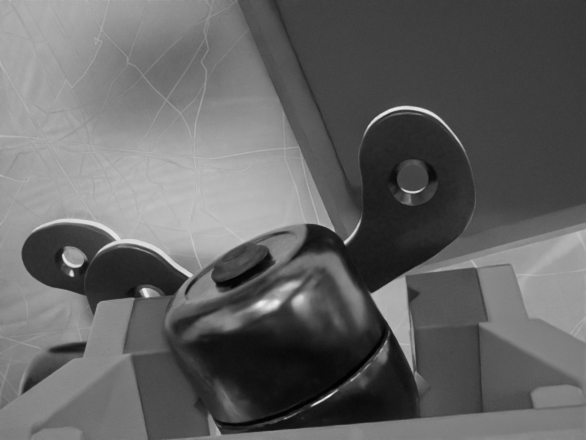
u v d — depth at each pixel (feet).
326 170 0.738
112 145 0.795
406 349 0.835
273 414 0.512
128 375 0.547
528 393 0.522
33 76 0.780
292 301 0.501
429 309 0.555
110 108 0.783
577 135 0.702
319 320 0.506
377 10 0.685
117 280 0.610
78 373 0.535
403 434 0.428
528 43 0.681
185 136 0.785
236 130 0.778
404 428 0.433
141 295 0.831
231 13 0.744
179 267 0.614
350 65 0.701
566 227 0.734
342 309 0.513
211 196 0.802
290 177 0.788
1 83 0.786
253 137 0.779
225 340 0.503
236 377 0.509
